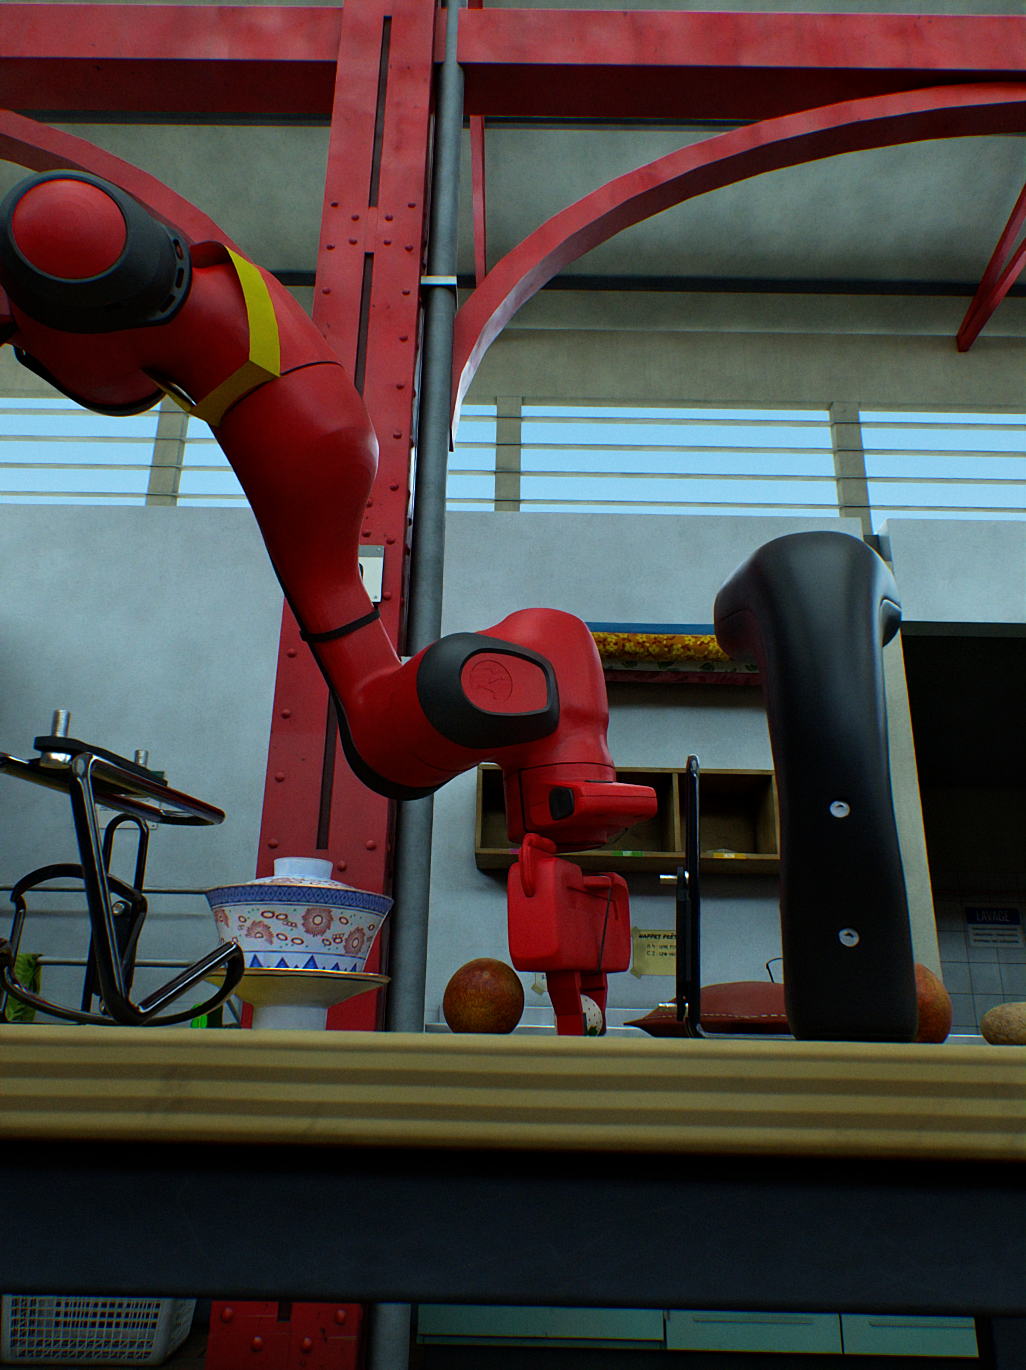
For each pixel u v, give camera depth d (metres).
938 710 5.559
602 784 0.710
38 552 3.929
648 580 3.876
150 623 3.827
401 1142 0.200
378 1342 2.082
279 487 0.725
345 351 2.838
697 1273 0.209
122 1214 0.214
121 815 0.723
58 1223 0.213
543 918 0.664
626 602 3.846
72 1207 0.214
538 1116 0.200
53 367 0.740
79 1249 0.211
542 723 0.736
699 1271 0.209
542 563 3.902
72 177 0.649
